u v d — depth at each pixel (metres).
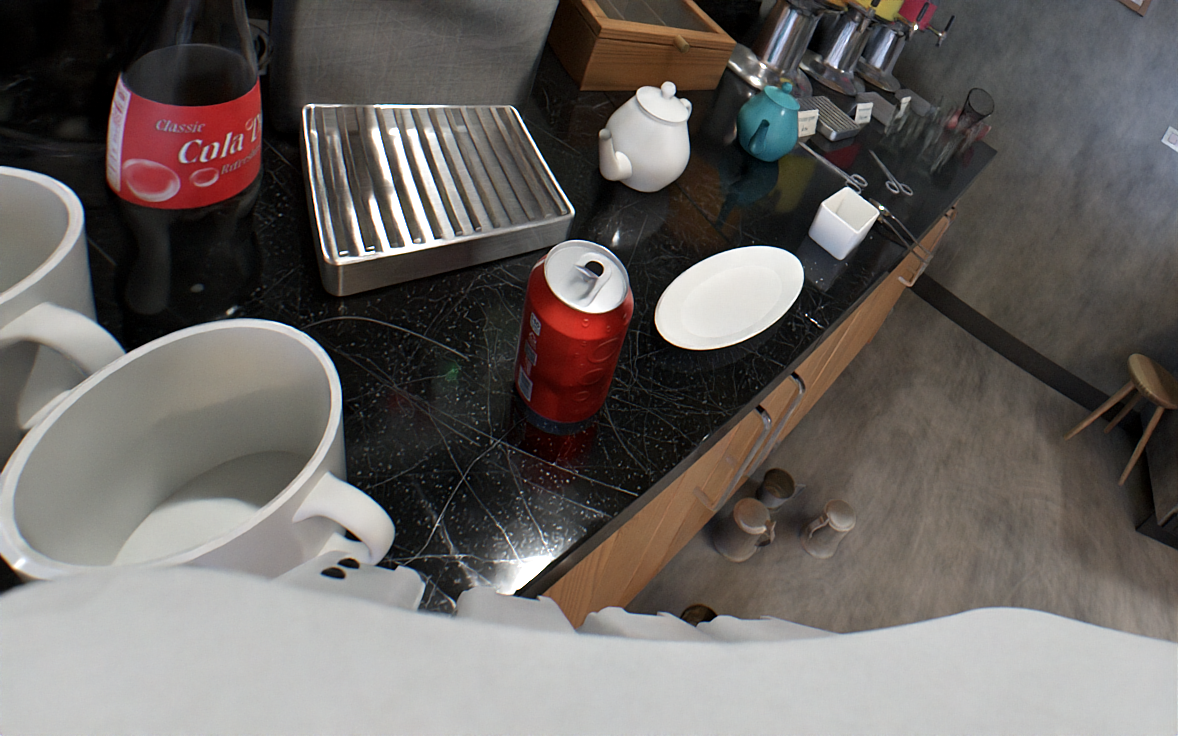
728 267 0.415
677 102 0.465
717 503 0.385
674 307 0.324
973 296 2.012
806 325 0.416
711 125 0.653
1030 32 2.094
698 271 0.376
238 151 0.081
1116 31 2.002
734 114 0.731
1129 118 1.945
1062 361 1.873
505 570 0.098
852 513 0.787
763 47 0.927
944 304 2.039
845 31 1.210
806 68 1.155
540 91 0.437
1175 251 1.821
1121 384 1.790
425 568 0.076
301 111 0.159
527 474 0.143
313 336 0.103
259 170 0.094
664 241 0.395
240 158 0.082
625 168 0.396
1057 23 2.069
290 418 0.067
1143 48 1.964
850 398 1.286
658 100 0.441
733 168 0.593
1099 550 1.038
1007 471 1.272
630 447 0.201
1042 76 2.059
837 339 0.766
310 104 0.165
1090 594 0.862
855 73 1.430
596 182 0.394
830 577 0.692
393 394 0.119
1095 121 1.980
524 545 0.112
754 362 0.335
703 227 0.452
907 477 1.087
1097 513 1.202
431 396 0.135
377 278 0.149
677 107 0.457
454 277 0.202
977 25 2.157
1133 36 1.981
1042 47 2.074
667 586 0.500
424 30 0.243
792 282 0.448
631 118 0.418
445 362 0.156
